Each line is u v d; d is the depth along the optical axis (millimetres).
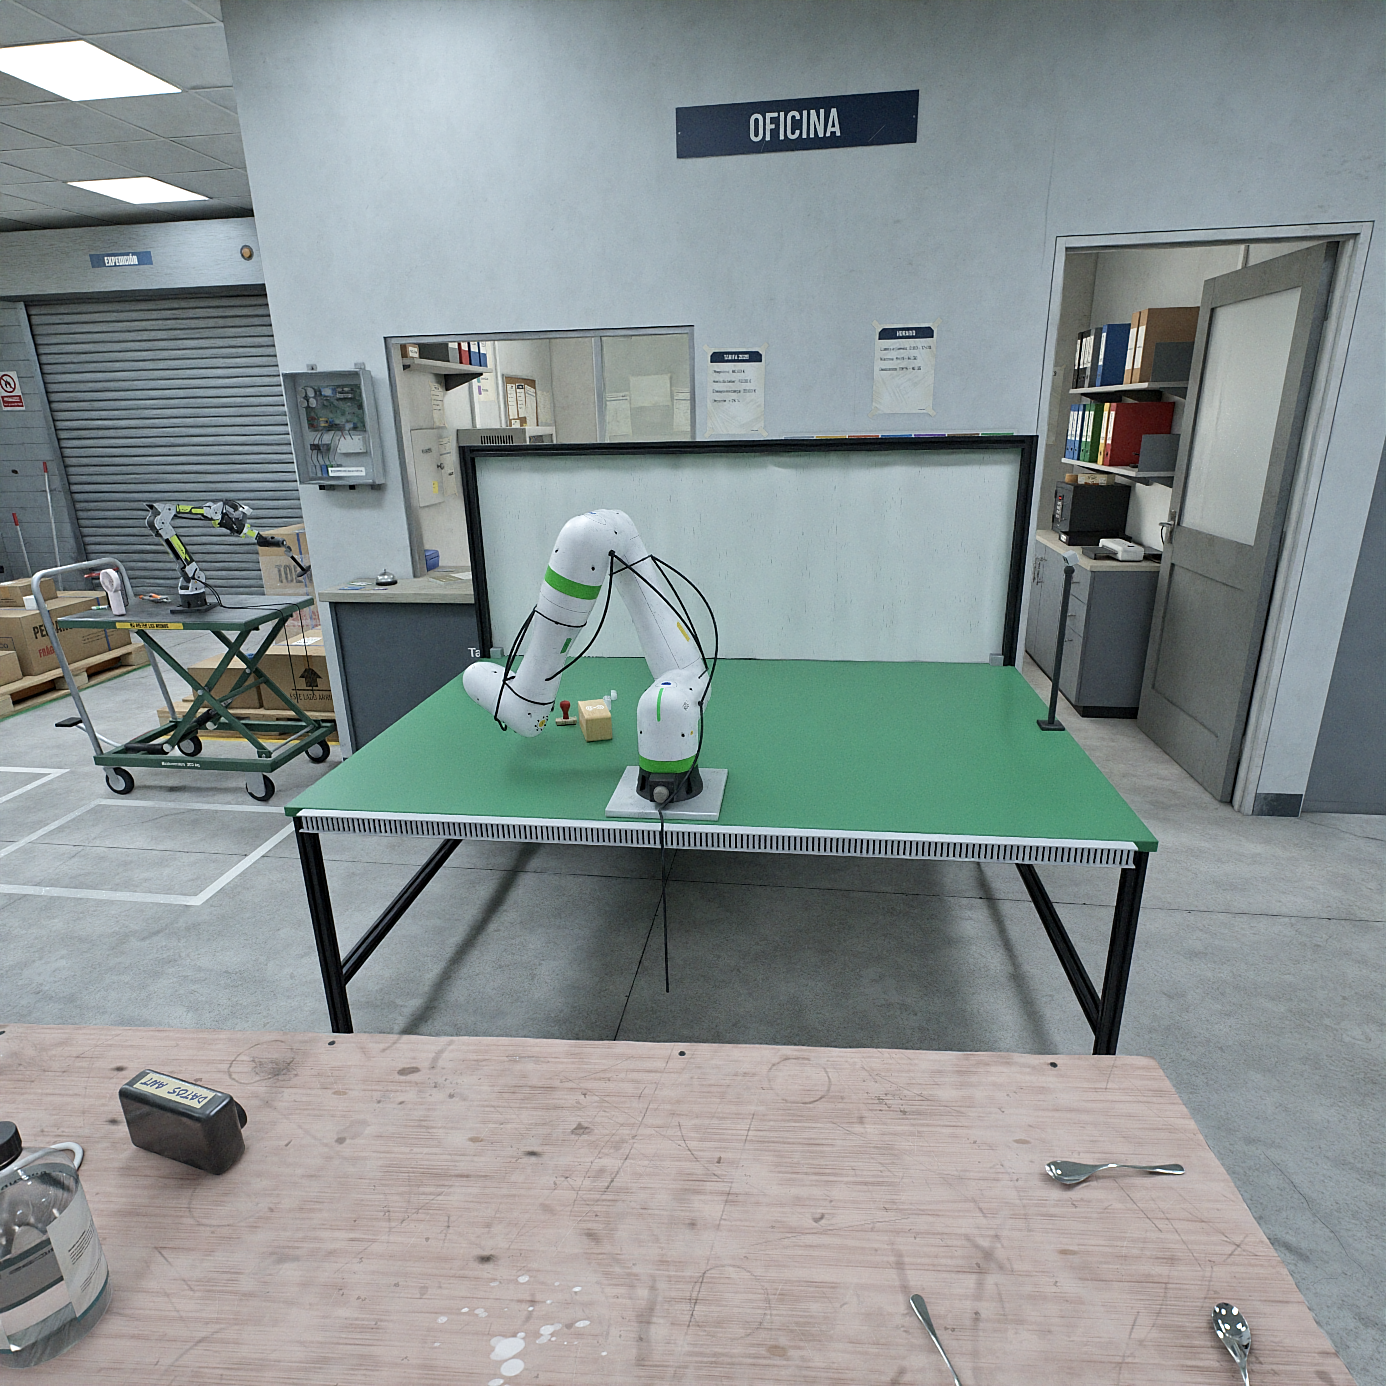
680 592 3029
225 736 4423
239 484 6985
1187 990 2361
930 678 2797
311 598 3846
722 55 2810
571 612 1840
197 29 3318
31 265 6302
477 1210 818
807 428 3138
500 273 3122
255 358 6639
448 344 4041
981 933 2637
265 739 4390
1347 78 2596
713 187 2935
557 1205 821
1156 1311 713
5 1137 663
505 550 3058
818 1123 910
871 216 2894
